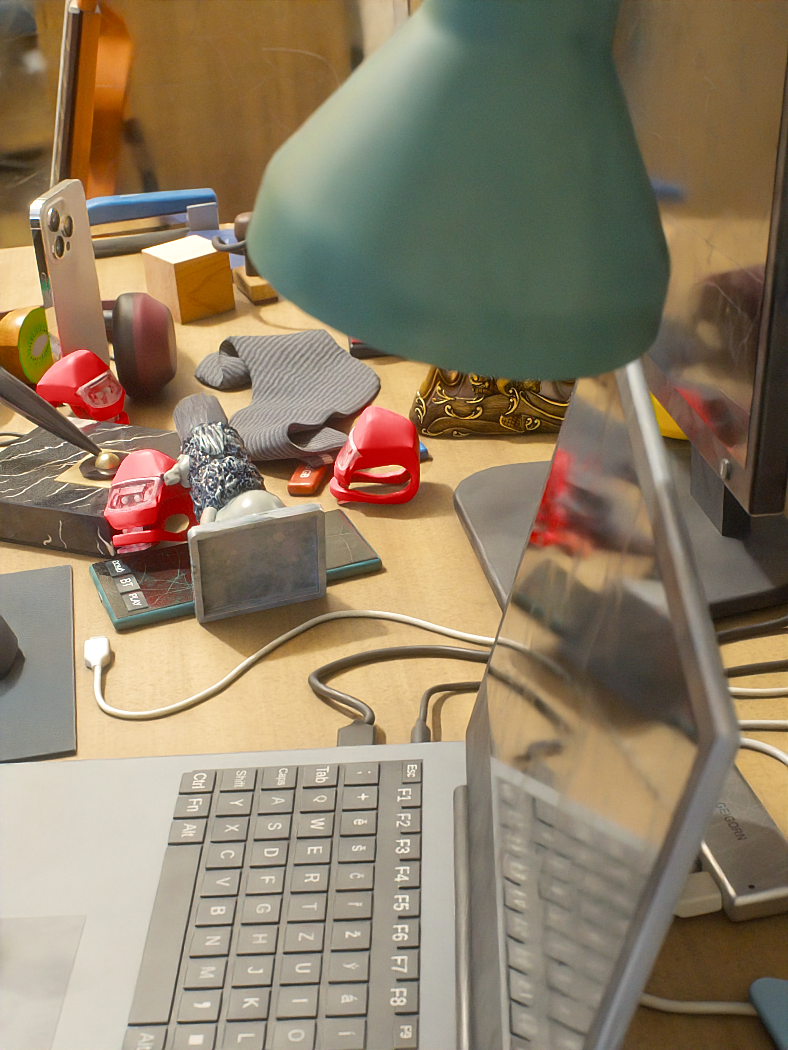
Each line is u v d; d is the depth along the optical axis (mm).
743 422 739
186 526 1094
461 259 471
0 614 959
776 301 701
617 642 568
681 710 477
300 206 489
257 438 1147
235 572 978
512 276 473
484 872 706
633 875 487
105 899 750
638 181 498
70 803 814
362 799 797
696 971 708
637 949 470
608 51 487
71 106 1780
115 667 950
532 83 471
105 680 939
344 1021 672
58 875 767
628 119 498
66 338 1245
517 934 618
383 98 483
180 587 1007
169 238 1591
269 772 821
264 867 761
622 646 560
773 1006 674
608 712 559
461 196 471
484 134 471
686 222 792
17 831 797
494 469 1100
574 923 541
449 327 475
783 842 754
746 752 838
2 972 713
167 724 897
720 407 765
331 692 895
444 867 752
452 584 1004
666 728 488
